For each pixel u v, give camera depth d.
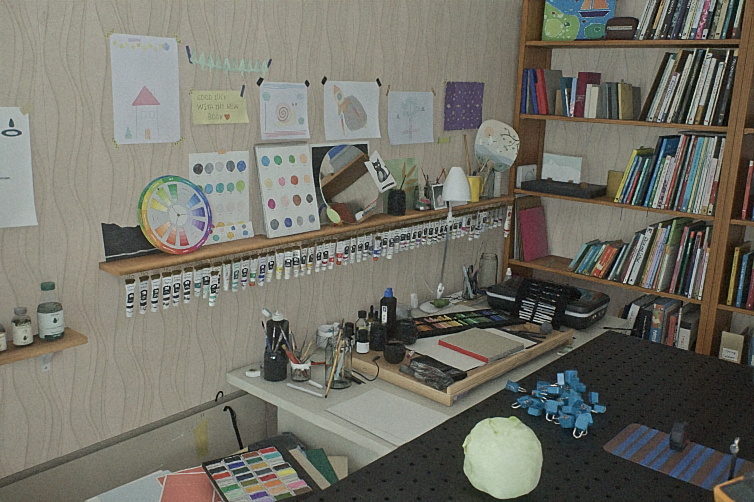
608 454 1.774
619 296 3.599
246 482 1.918
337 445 2.246
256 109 2.328
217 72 2.190
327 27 2.499
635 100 3.303
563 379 2.065
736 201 2.968
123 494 1.960
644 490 1.620
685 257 3.124
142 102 2.017
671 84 3.002
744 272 2.941
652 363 2.374
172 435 2.264
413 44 2.864
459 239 3.369
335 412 2.137
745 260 2.931
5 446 1.898
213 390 2.402
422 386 2.270
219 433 2.402
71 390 2.013
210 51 2.158
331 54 2.536
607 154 3.526
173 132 2.111
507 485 1.529
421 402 2.232
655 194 3.117
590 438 1.852
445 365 2.377
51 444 1.996
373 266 2.924
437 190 3.030
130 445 2.155
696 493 1.615
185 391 2.315
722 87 2.909
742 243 3.023
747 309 2.951
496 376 2.439
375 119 2.768
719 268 2.984
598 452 1.782
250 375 2.377
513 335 2.729
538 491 1.601
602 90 3.204
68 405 2.014
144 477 2.046
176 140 2.124
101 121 1.938
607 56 3.450
